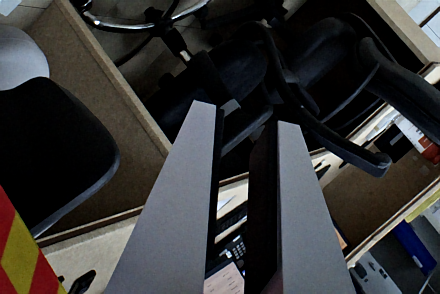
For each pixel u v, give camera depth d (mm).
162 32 2406
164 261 108
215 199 122
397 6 3808
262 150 138
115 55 2743
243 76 2313
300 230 122
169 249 110
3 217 362
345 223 3919
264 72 2458
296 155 135
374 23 3656
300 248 119
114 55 2737
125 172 2002
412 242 11881
